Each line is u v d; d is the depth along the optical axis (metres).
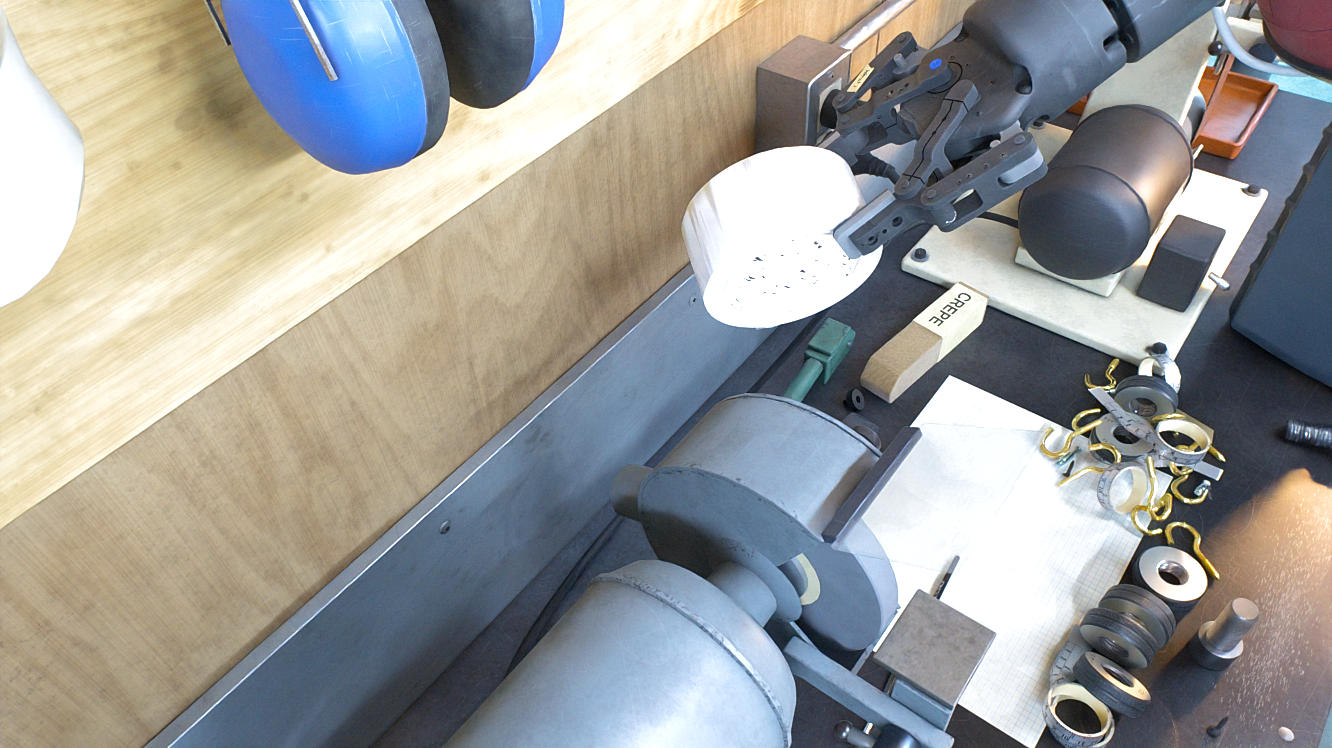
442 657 0.720
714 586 0.491
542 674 0.461
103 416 0.399
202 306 0.415
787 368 0.934
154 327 0.401
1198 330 0.943
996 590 0.754
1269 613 0.731
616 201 0.671
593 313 0.709
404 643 0.670
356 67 0.311
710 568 0.582
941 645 0.529
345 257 0.467
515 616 0.760
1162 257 0.913
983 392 0.899
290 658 0.576
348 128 0.327
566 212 0.630
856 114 0.538
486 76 0.374
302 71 0.313
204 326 0.420
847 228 0.500
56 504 0.423
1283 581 0.749
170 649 0.514
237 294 0.427
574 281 0.671
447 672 0.730
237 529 0.516
